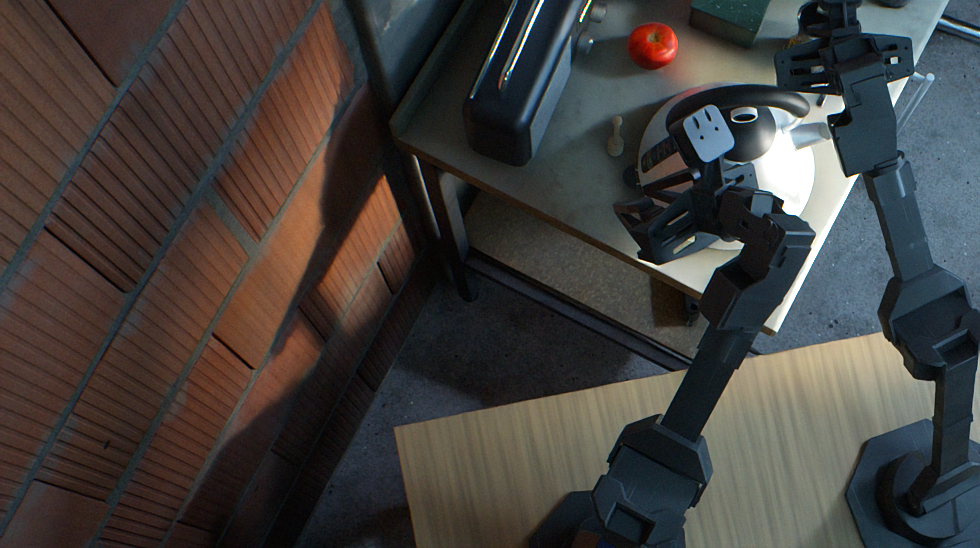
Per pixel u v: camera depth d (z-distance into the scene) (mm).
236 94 1269
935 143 2833
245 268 1532
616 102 1786
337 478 2475
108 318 1234
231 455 1812
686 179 1371
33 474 1231
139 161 1141
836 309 2736
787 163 1688
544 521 1793
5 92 892
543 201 1746
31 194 992
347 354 2169
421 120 1724
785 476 1874
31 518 1265
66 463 1293
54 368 1170
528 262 2310
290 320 1786
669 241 1329
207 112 1227
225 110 1263
